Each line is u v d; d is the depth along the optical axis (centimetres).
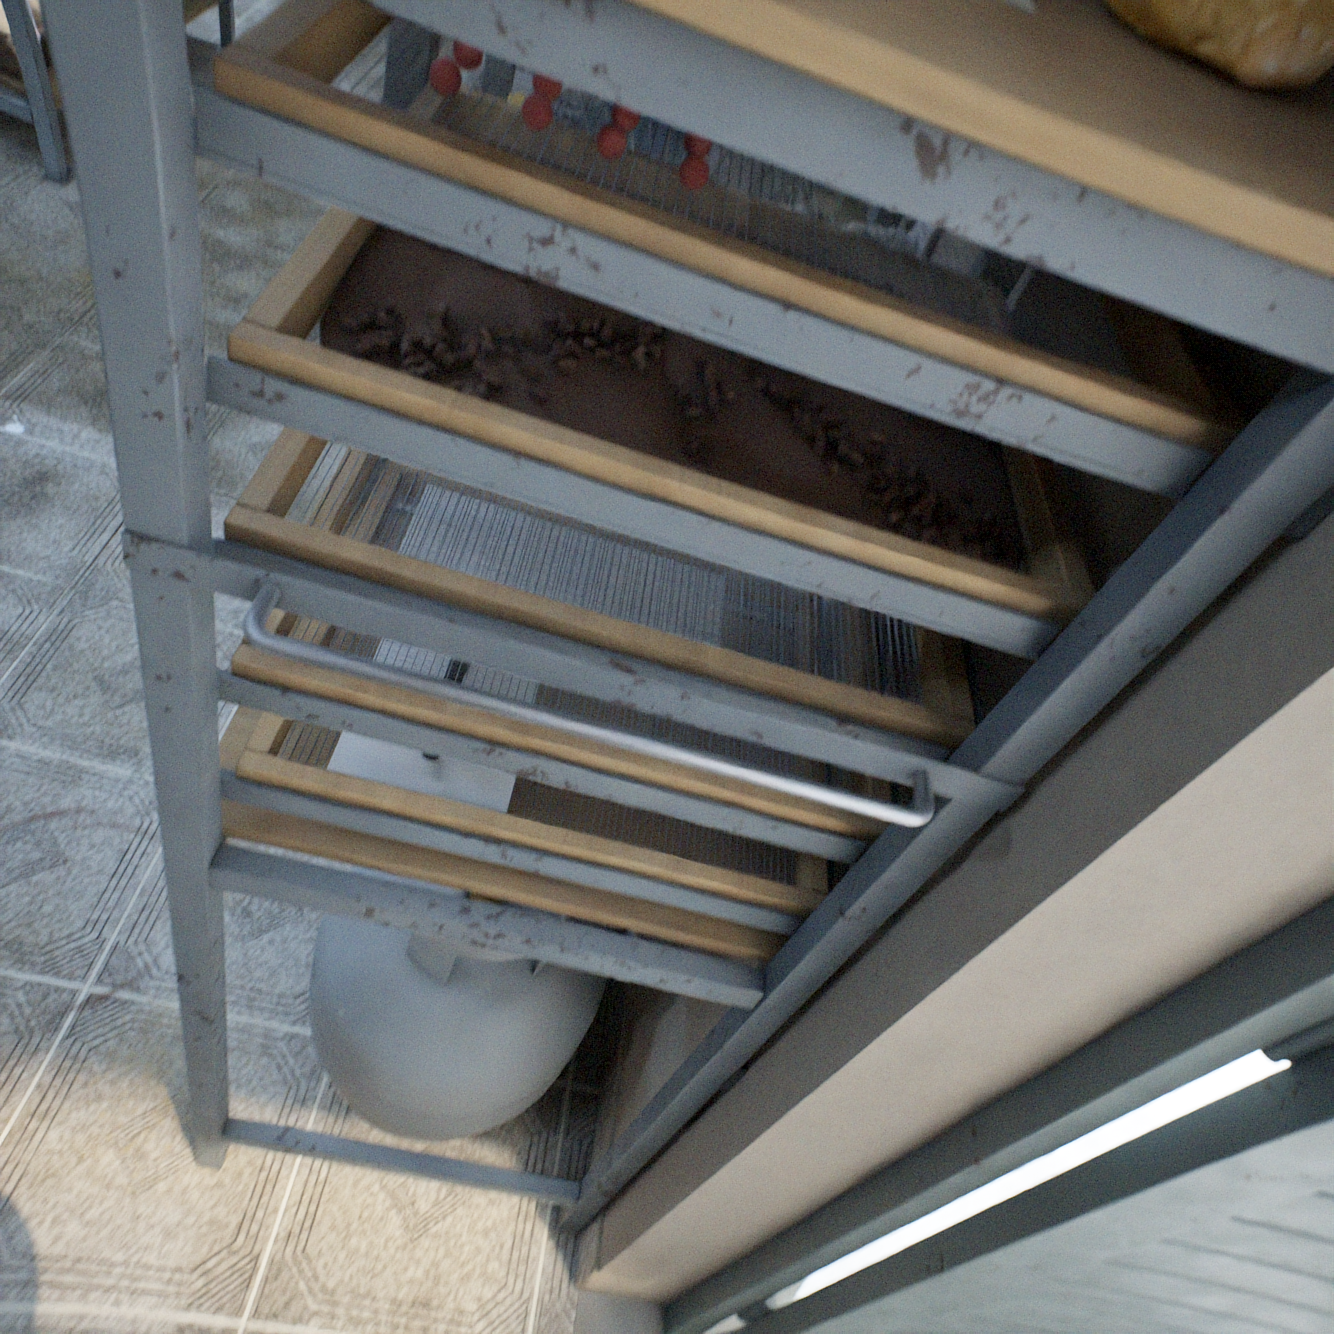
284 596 49.3
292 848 72.9
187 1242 118.0
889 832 63.8
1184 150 33.0
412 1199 127.8
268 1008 137.2
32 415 194.2
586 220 38.5
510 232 38.5
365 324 50.4
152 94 33.4
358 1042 109.8
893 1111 75.9
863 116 32.2
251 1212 121.7
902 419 62.9
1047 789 55.6
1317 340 36.3
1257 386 48.2
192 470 45.7
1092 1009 61.3
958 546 54.3
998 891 57.6
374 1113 119.0
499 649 50.7
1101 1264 78.7
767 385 59.5
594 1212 123.1
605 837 75.7
